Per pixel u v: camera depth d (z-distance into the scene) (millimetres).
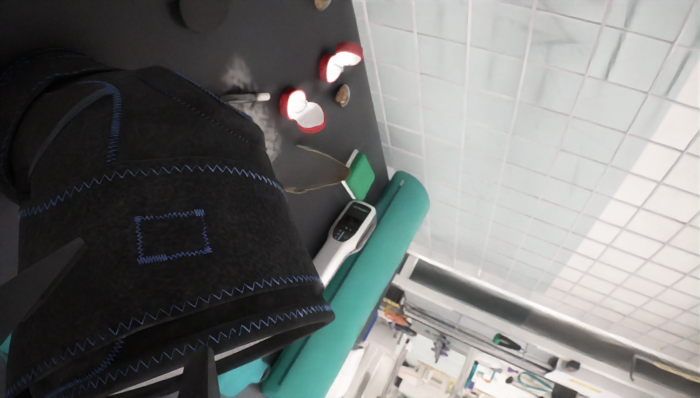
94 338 133
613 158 722
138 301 141
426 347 4011
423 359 4928
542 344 1590
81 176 163
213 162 191
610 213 964
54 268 94
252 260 177
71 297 141
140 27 329
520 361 1819
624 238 1015
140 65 341
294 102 550
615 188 886
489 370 2738
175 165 179
